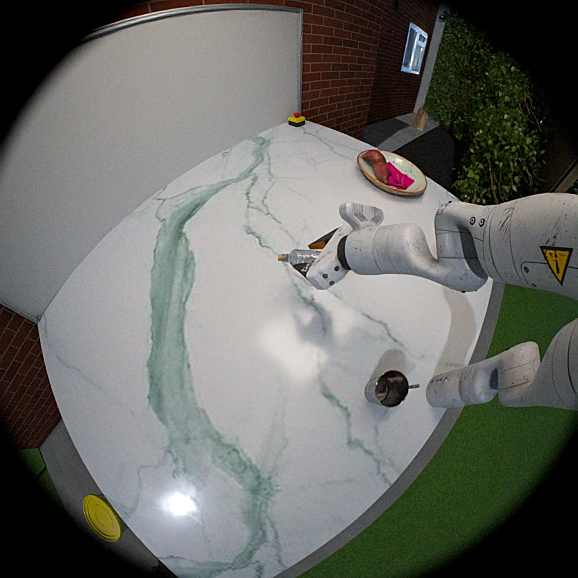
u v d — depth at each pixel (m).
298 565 0.591
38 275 0.480
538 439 0.784
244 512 0.331
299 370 0.512
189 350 0.530
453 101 2.637
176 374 0.499
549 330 1.296
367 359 0.520
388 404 0.414
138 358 0.511
